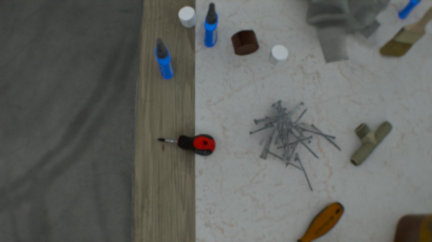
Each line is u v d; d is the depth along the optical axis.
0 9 1.577
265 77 0.613
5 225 1.285
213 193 0.557
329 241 0.535
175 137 0.586
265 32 0.639
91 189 1.339
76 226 1.296
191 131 0.589
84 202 1.324
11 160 1.363
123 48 1.511
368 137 0.559
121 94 1.451
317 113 0.596
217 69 0.616
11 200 1.316
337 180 0.564
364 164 0.571
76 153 1.378
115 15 1.559
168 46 0.632
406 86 0.614
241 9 0.652
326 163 0.572
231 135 0.584
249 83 0.610
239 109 0.596
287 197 0.556
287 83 0.611
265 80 0.612
